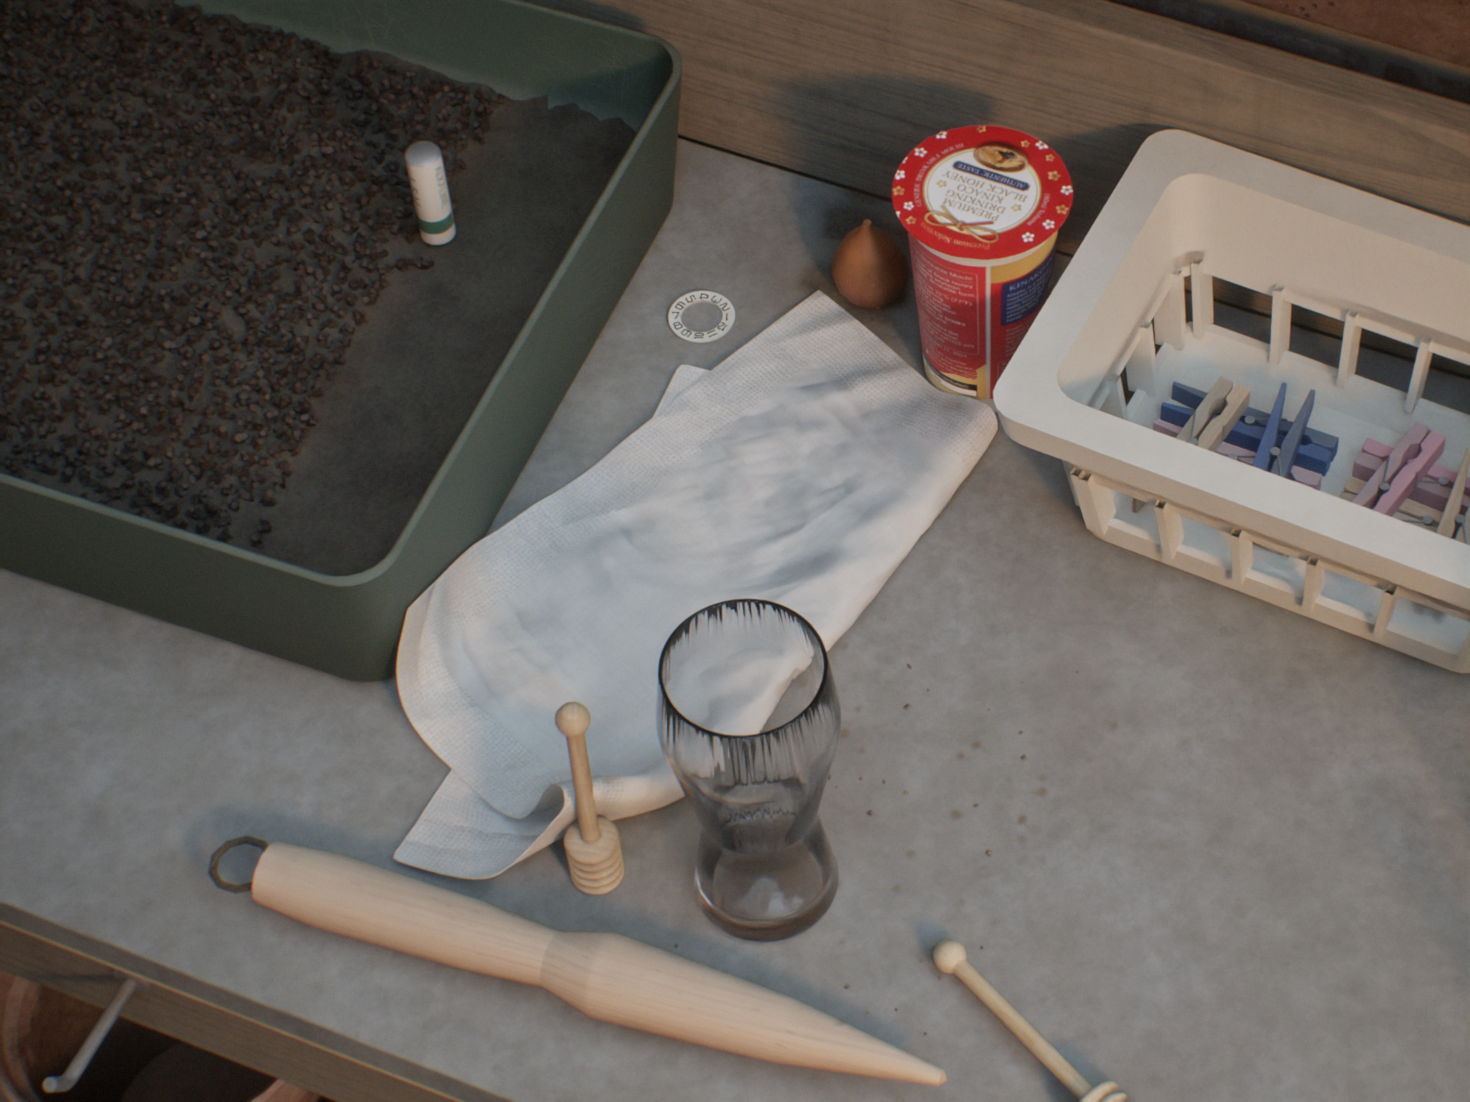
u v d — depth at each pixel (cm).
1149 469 125.6
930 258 132.6
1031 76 137.4
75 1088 181.5
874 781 129.3
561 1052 122.4
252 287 139.3
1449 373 144.4
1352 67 137.5
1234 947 124.8
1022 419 127.1
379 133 144.6
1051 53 135.9
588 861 124.3
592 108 145.2
